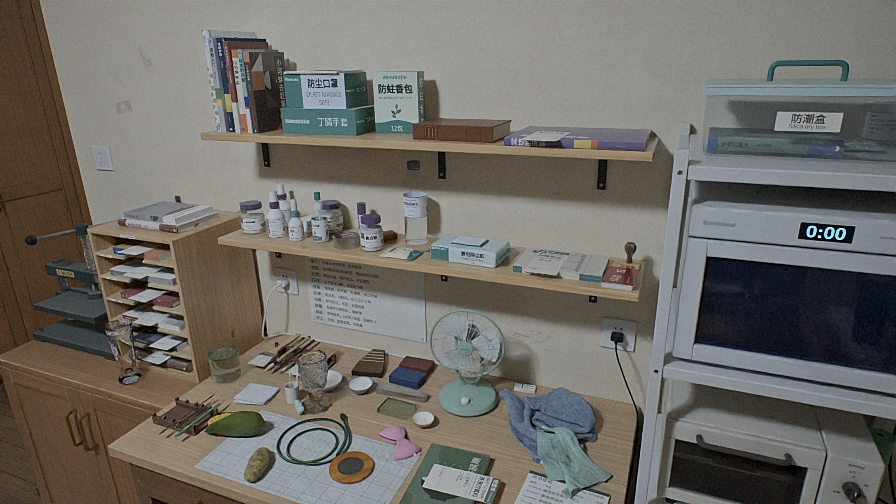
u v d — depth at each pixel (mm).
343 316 1794
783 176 848
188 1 1653
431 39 1403
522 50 1326
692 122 1233
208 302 1685
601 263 1307
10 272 2918
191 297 1623
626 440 1357
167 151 1875
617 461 1286
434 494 1173
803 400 939
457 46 1383
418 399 1520
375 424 1433
